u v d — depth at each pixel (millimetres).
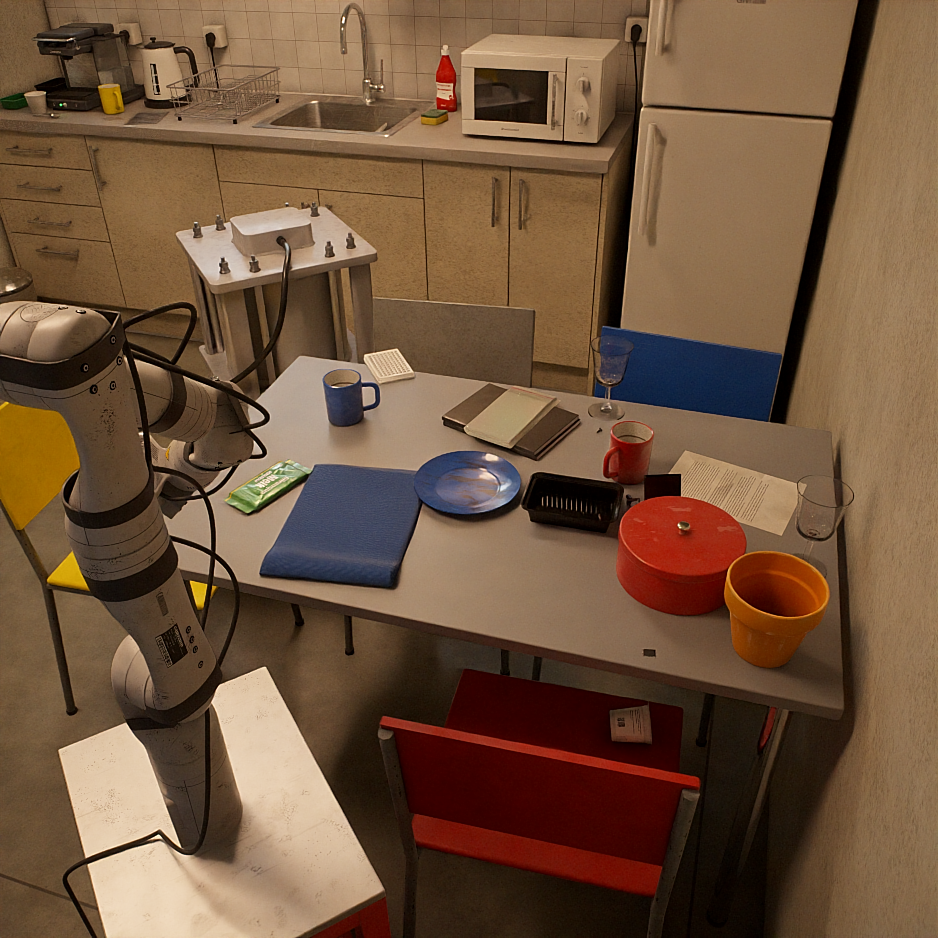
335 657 2291
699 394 2003
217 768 1094
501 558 1494
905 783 948
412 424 1841
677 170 2685
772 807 1865
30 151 3341
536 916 1728
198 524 1577
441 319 2150
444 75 3192
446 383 1979
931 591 978
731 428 1816
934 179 1307
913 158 1499
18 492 1800
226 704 1342
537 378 3378
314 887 1103
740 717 2118
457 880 1791
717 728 2093
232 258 2288
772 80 2469
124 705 1018
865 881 1036
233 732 1299
